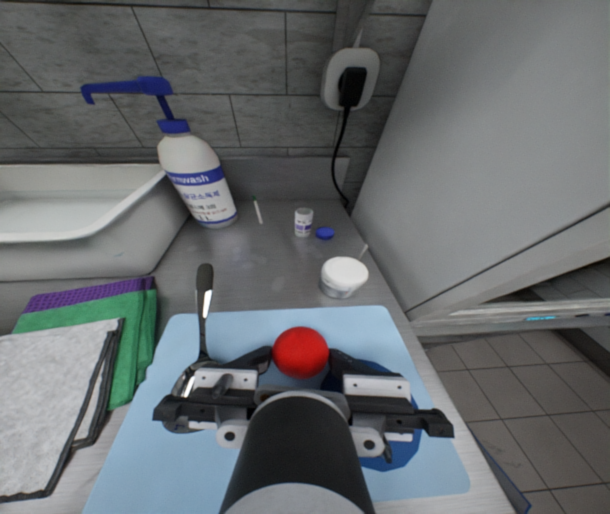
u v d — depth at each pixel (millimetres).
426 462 153
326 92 303
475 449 161
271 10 251
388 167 352
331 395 109
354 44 279
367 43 282
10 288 281
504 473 634
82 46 268
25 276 277
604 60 116
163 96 235
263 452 72
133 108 332
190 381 190
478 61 187
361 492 64
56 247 219
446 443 161
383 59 297
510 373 859
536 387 820
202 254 341
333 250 354
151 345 214
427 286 272
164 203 341
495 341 966
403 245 321
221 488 142
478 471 152
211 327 236
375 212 411
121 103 325
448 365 881
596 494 605
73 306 225
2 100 312
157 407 113
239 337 227
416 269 293
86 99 230
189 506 136
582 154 126
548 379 843
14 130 349
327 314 251
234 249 353
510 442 692
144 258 287
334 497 57
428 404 181
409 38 280
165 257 334
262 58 289
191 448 157
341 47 281
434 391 192
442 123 232
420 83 263
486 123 183
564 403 779
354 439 97
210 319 243
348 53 267
